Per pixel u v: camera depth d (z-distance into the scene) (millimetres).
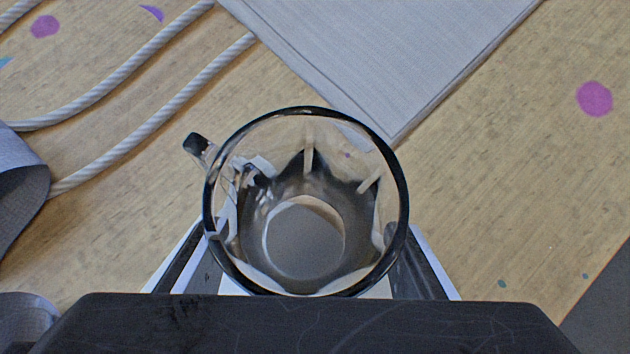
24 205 230
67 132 249
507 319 80
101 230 235
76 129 250
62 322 78
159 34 260
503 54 271
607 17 280
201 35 268
